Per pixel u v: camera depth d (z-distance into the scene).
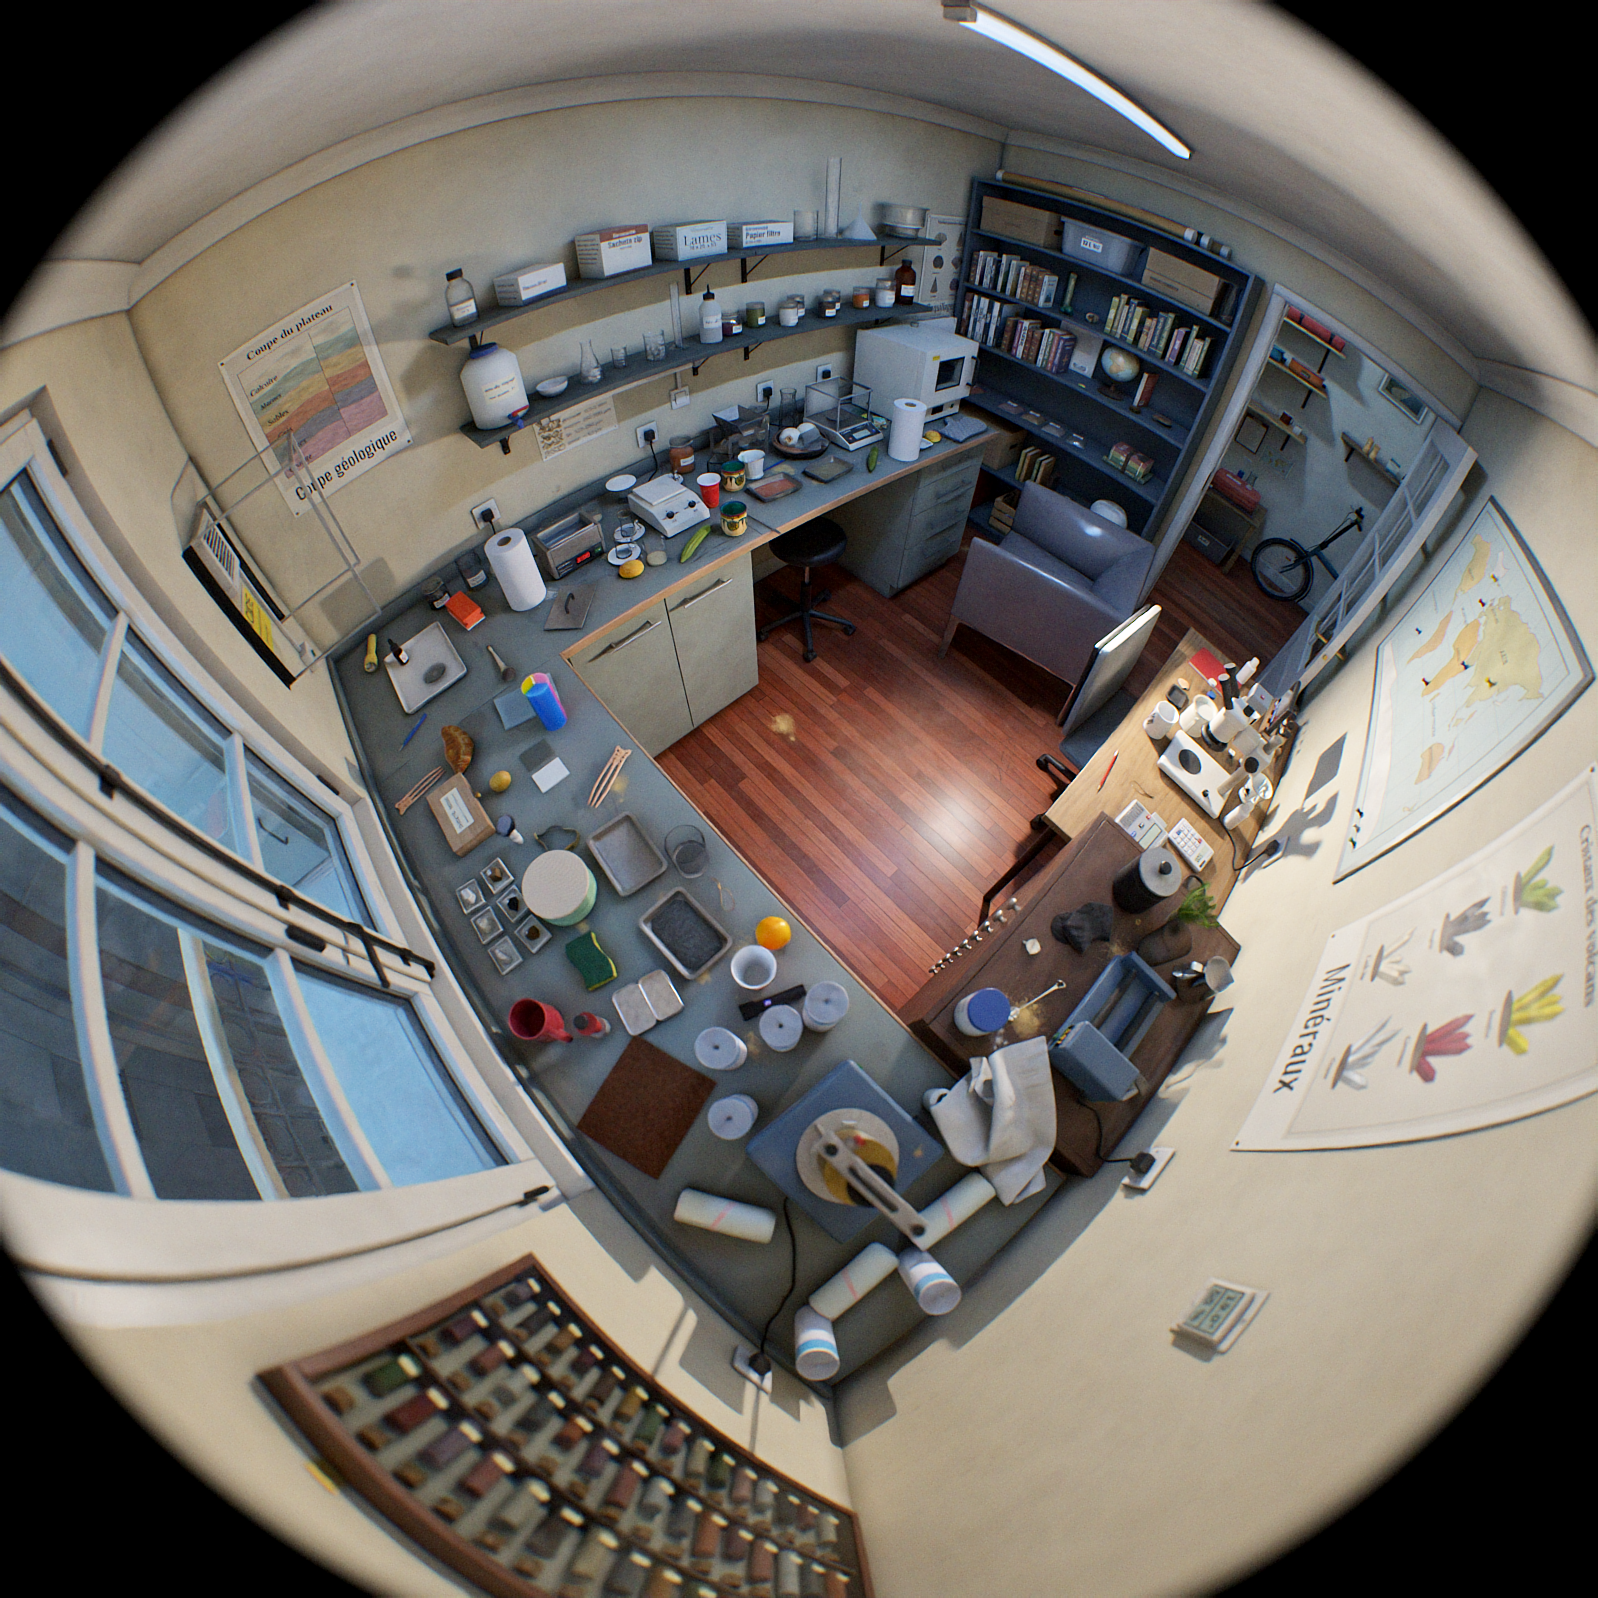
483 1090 0.819
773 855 2.188
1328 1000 0.599
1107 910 1.092
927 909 2.088
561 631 1.545
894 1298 0.779
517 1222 0.602
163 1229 0.111
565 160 0.822
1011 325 2.087
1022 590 2.072
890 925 2.059
